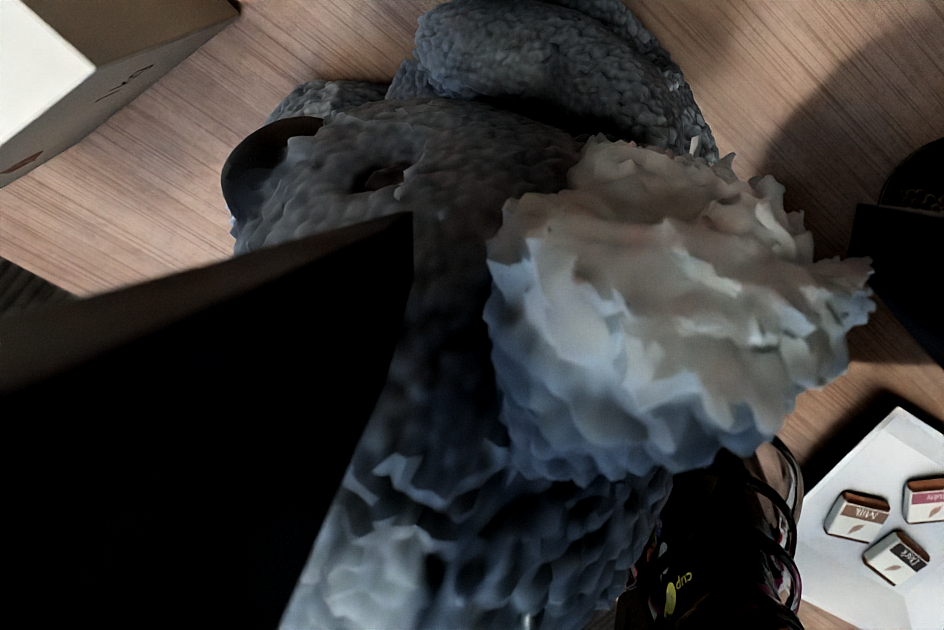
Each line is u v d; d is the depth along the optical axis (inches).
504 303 2.43
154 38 6.38
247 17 8.58
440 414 2.53
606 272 2.06
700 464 2.07
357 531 2.37
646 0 8.91
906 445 12.45
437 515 2.44
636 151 3.51
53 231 9.51
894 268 2.86
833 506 12.90
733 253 2.33
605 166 3.39
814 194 10.37
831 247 10.79
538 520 2.59
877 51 9.50
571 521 2.66
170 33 6.70
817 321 2.08
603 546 2.77
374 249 2.02
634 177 3.11
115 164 9.20
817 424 12.30
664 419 2.01
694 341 1.99
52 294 44.66
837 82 9.64
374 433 2.48
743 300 2.13
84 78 5.41
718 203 2.73
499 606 2.47
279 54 8.79
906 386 12.10
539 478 2.54
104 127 8.99
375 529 2.39
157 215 9.55
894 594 14.01
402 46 8.88
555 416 2.14
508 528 2.52
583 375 2.05
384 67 8.98
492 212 3.24
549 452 2.28
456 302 2.82
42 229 9.49
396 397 2.56
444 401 2.57
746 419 2.05
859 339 11.59
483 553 2.52
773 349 2.04
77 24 5.54
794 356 2.00
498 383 2.57
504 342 2.26
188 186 9.42
